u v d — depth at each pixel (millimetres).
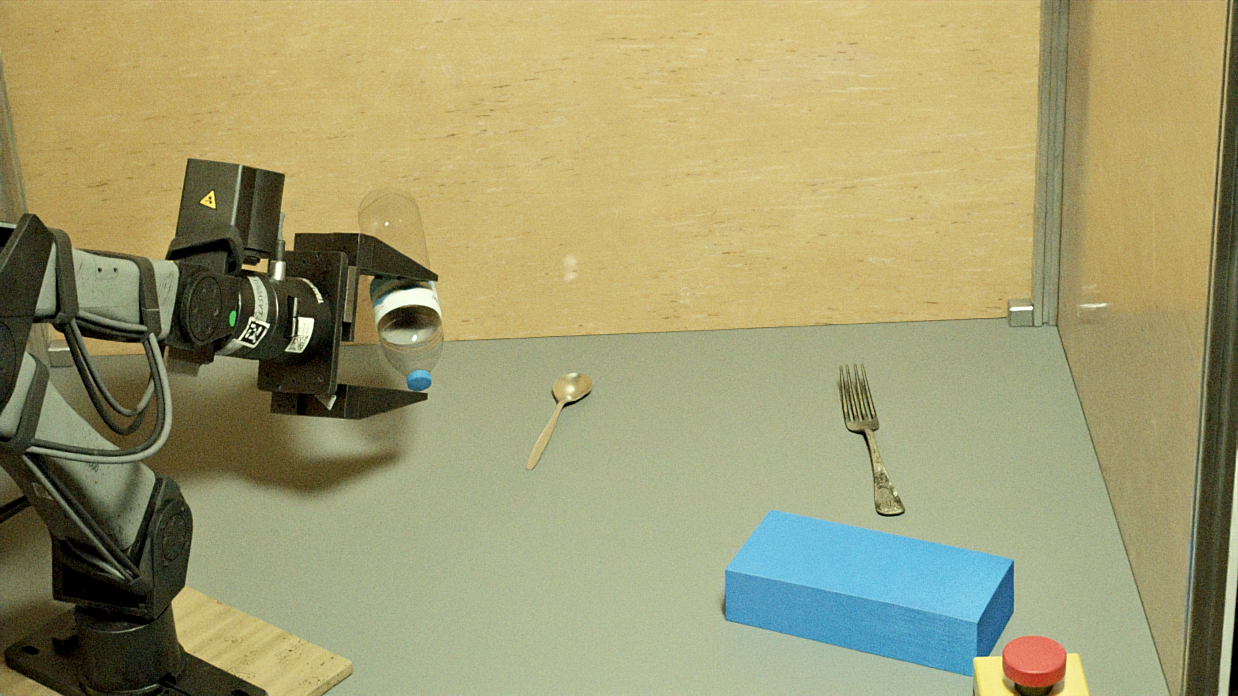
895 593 1759
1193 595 1529
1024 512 1921
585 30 2059
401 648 1806
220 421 2092
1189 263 1596
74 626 1795
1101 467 1967
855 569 1787
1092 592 1827
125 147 2106
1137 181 1763
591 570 1880
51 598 1880
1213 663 1553
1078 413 2042
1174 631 1697
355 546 1922
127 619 1717
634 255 2155
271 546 1927
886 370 2115
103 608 1713
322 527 1946
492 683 1765
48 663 1773
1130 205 1794
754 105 2091
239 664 1779
